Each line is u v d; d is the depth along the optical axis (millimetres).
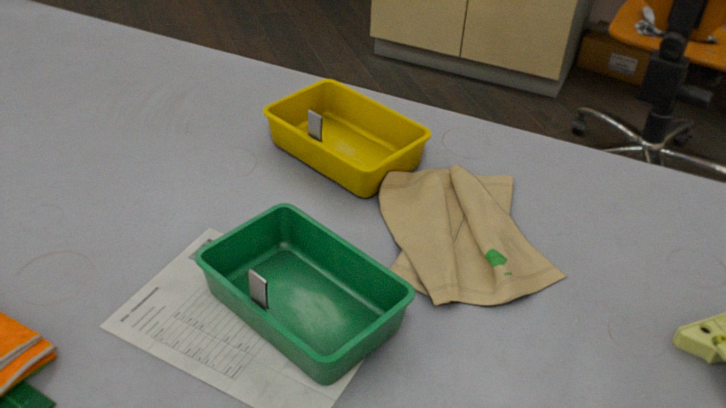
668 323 696
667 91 1766
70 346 649
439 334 675
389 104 1006
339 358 584
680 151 2129
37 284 708
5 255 739
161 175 856
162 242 763
